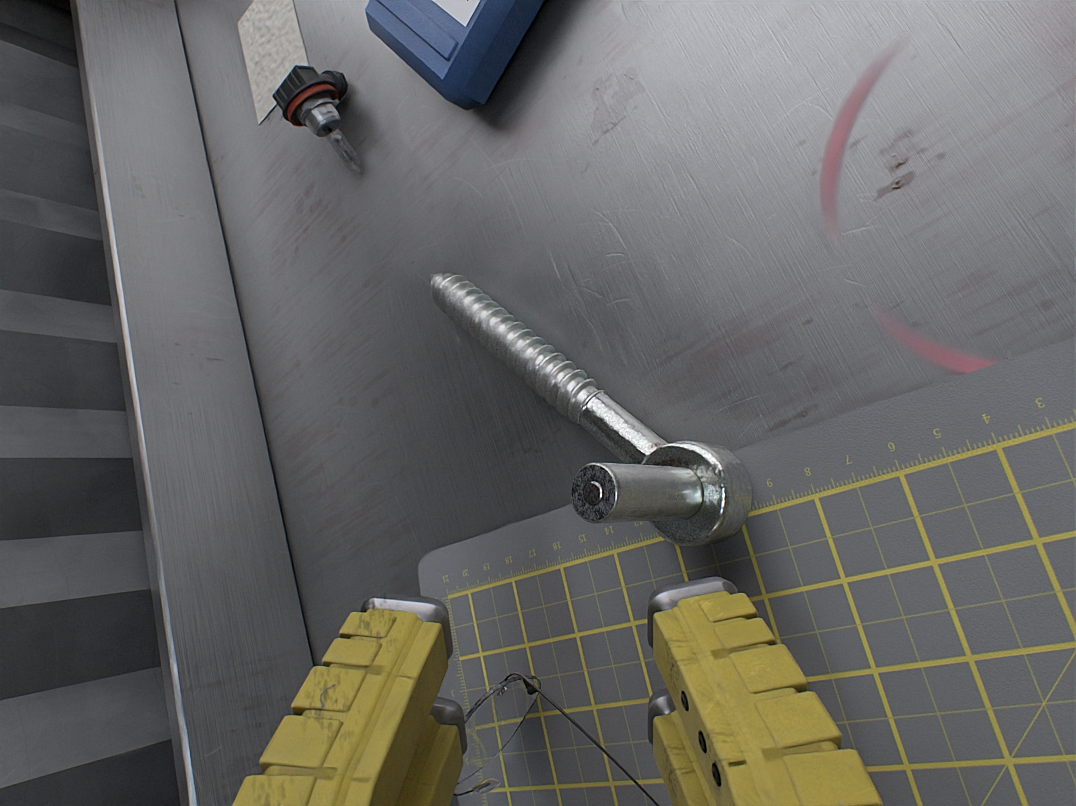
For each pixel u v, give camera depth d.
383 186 0.375
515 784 0.287
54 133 0.493
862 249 0.226
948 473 0.204
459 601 0.314
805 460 0.228
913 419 0.210
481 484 0.316
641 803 0.253
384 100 0.381
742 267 0.250
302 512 0.394
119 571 0.392
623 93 0.287
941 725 0.199
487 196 0.329
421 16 0.324
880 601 0.212
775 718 0.125
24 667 0.347
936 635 0.202
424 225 0.353
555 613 0.282
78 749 0.340
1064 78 0.197
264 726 0.343
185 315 0.421
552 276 0.301
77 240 0.464
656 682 0.253
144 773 0.355
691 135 0.267
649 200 0.275
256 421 0.421
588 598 0.273
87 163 0.500
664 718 0.164
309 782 0.120
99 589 0.377
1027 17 0.204
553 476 0.292
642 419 0.269
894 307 0.219
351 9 0.407
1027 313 0.198
